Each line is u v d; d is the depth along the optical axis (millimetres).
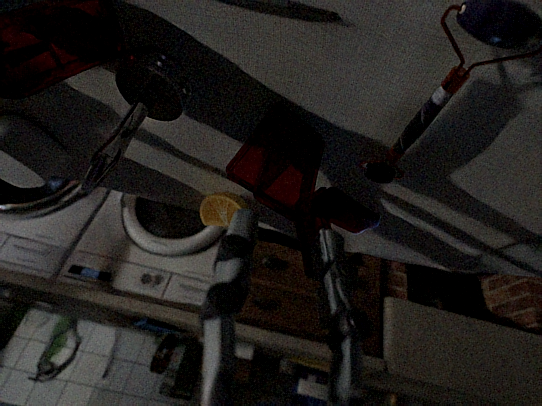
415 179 282
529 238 321
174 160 328
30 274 1135
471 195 286
